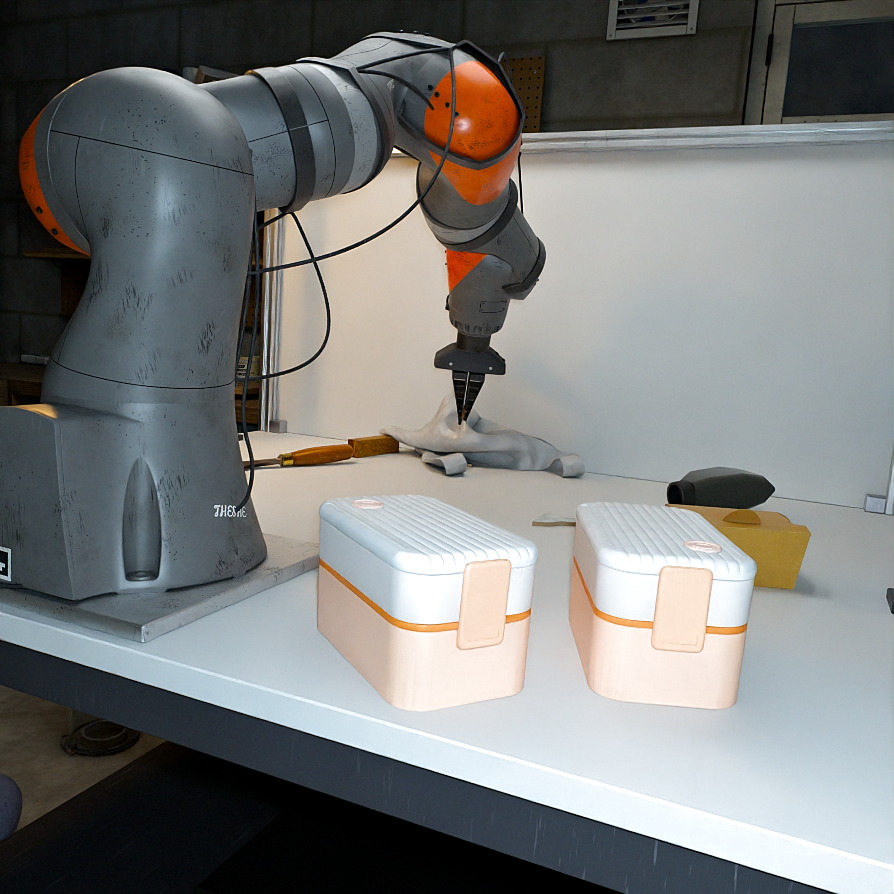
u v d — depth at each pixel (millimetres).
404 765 528
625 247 1472
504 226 1186
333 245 1716
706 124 2092
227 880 956
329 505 649
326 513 638
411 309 1659
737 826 435
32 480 648
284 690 554
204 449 727
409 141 987
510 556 547
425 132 960
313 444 1667
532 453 1523
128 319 670
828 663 668
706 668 563
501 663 558
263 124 802
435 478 1378
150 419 694
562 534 1045
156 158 641
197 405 720
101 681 634
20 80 2987
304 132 803
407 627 528
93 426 664
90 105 652
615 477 1509
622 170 1459
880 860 410
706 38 2069
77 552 651
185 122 654
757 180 1371
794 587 878
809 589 874
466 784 511
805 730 546
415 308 1655
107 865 1264
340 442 1720
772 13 2034
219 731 590
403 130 980
